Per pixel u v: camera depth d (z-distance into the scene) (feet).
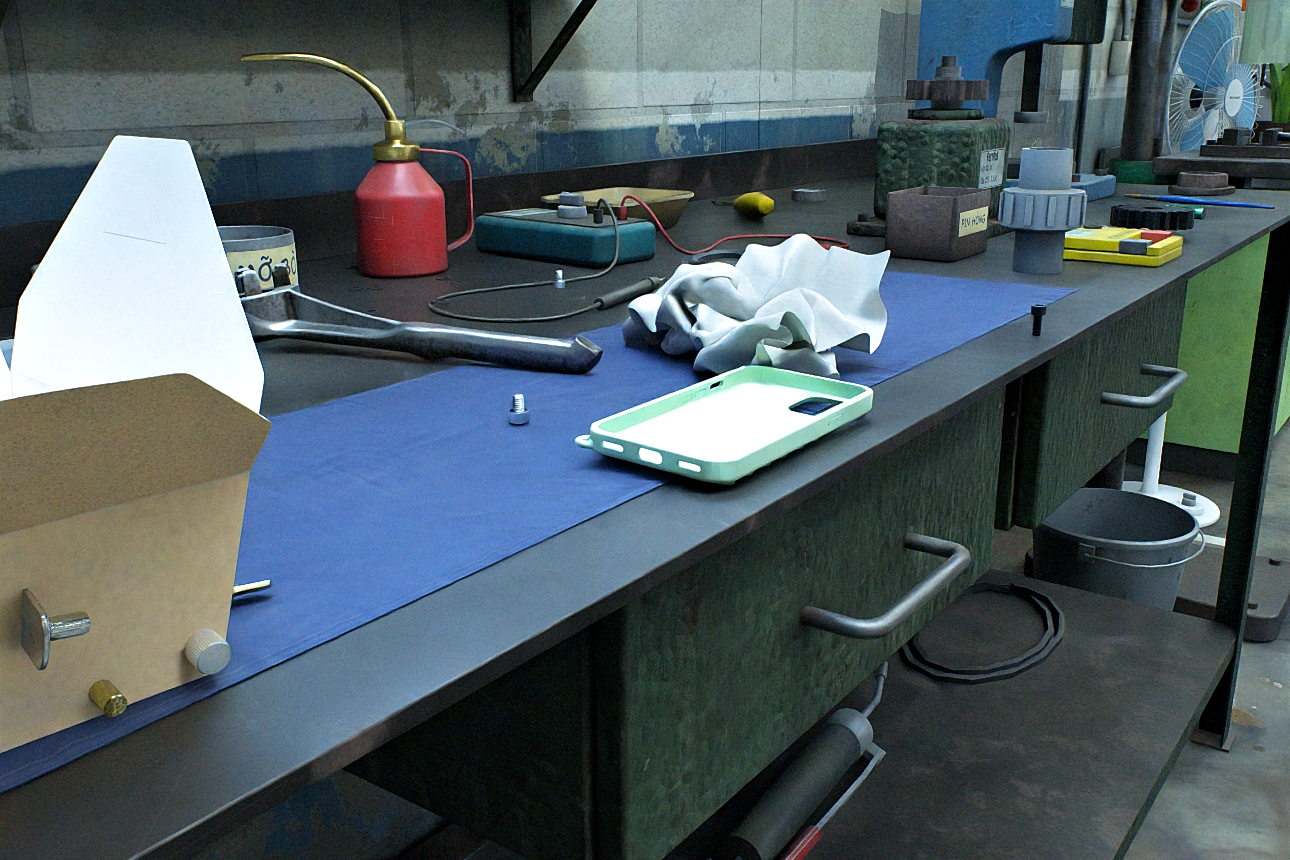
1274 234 5.753
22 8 2.967
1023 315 2.834
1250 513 6.110
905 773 4.974
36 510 0.945
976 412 2.421
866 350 2.283
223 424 1.000
